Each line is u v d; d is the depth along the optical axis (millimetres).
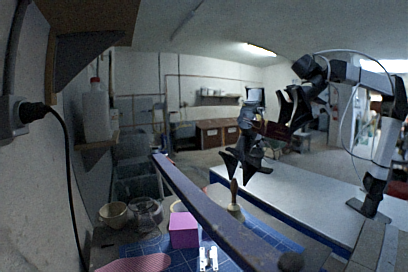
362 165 2280
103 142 569
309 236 376
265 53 4247
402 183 788
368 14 1246
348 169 2245
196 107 4800
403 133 3630
